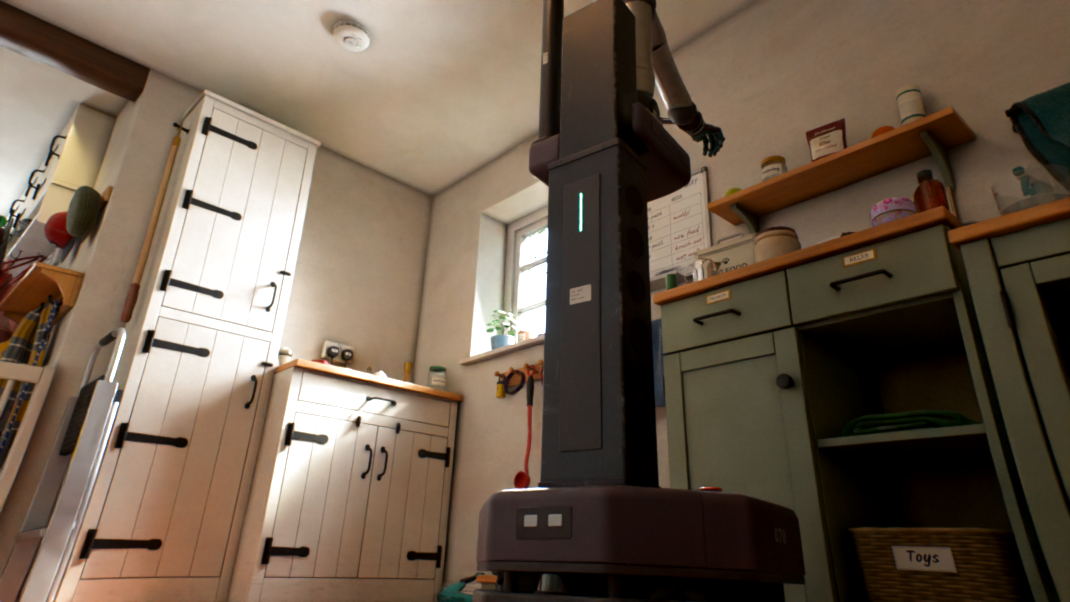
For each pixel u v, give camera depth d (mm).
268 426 2731
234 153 2992
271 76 3136
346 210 3623
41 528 2158
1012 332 1199
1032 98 1752
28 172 4000
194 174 2849
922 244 1477
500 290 3573
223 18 2825
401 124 3422
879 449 1520
